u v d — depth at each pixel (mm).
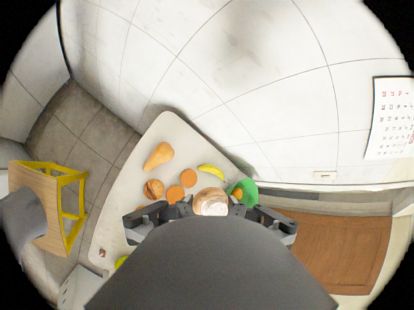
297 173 497
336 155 283
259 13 103
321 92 177
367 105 106
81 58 289
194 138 507
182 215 77
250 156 562
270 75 216
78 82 542
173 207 119
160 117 418
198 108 424
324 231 724
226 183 611
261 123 360
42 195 161
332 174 356
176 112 498
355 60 65
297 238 894
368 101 98
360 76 80
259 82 245
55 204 204
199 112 442
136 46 239
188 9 127
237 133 459
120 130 871
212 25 157
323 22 54
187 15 142
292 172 511
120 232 297
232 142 527
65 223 453
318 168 389
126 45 235
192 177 477
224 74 266
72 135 586
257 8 95
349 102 142
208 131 531
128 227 67
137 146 366
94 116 713
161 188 399
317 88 176
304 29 90
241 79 260
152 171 395
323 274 437
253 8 97
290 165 473
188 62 265
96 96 660
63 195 497
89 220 624
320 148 308
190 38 198
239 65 228
